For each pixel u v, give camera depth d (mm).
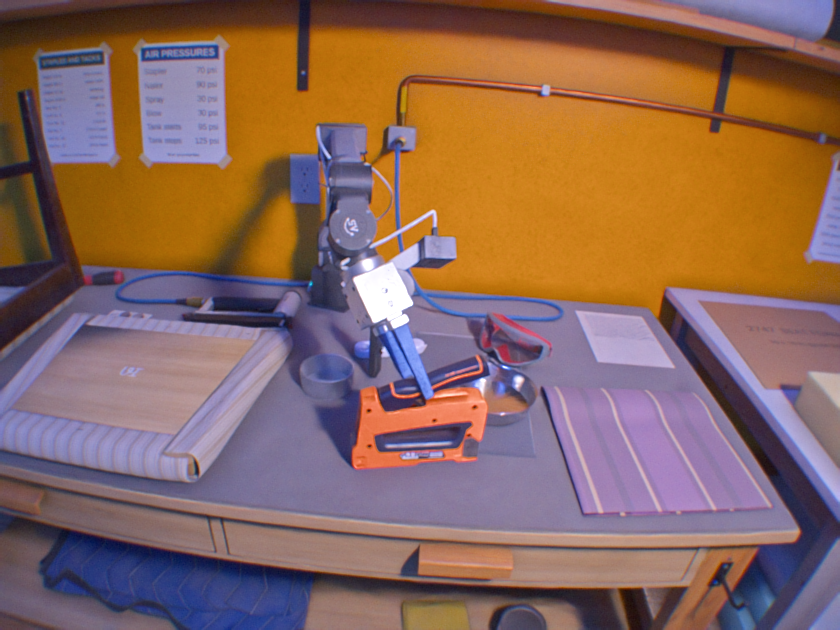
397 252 1322
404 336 703
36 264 1092
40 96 1159
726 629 1156
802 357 1024
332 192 717
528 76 1126
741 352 1026
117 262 1359
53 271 1028
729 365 997
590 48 1091
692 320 1170
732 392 1057
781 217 1231
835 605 982
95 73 1137
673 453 824
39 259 1362
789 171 1178
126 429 721
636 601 1381
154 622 1084
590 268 1319
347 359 962
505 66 1119
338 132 881
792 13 835
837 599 996
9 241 1340
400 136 1145
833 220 1222
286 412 870
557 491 749
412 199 1261
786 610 745
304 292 1283
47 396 766
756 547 738
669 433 871
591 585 778
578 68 1112
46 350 877
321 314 1188
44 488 743
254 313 1106
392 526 685
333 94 1159
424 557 723
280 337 982
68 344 907
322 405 895
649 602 1272
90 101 1167
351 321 1168
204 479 718
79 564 1151
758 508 717
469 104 1159
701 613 815
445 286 1357
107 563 1164
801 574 729
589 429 872
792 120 1123
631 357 1108
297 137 1205
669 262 1302
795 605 736
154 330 977
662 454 821
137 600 1113
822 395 774
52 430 694
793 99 1100
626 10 829
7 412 712
